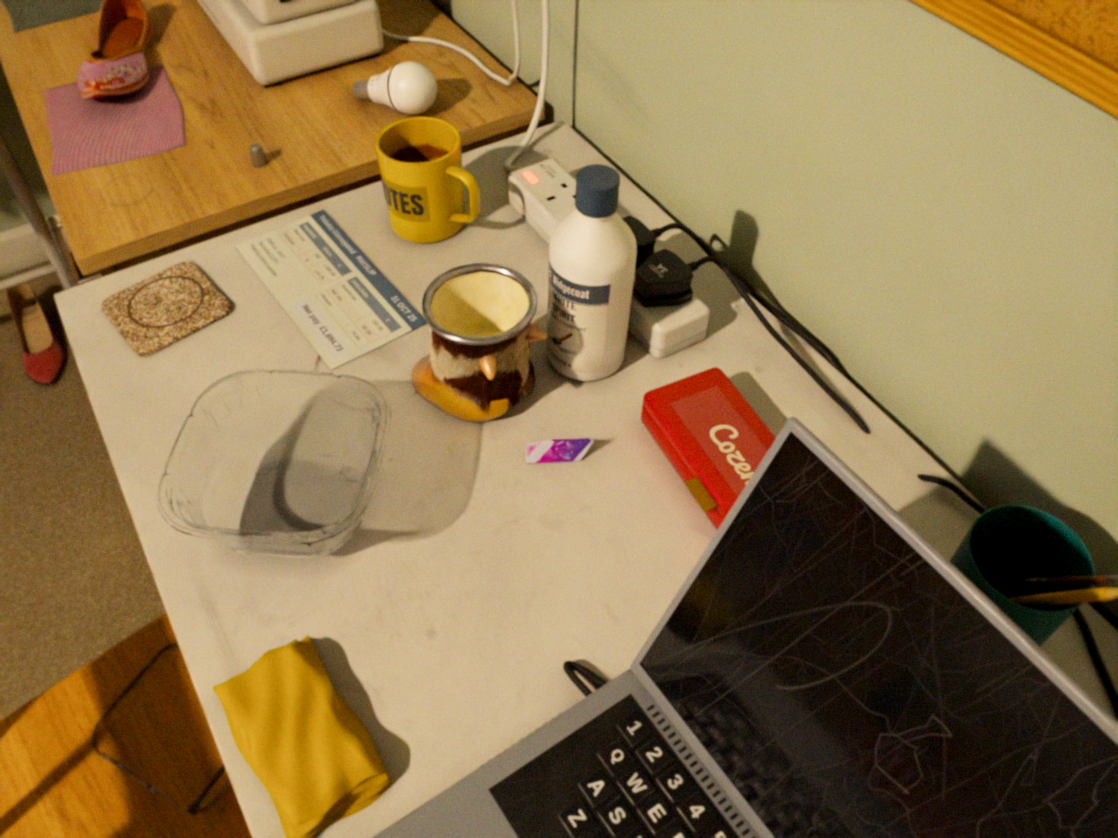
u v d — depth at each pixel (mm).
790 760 504
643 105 929
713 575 528
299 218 931
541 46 1062
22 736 860
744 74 775
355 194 959
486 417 745
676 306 801
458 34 1187
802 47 703
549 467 729
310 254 893
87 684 896
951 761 428
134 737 863
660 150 936
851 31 654
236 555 672
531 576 664
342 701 599
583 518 698
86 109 1063
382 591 654
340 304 847
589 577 664
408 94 1016
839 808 482
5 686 1357
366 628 635
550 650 627
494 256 896
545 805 540
